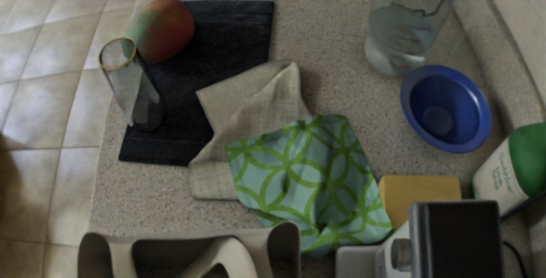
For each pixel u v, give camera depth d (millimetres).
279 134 499
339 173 466
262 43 589
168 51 536
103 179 496
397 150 500
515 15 455
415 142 504
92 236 335
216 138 496
